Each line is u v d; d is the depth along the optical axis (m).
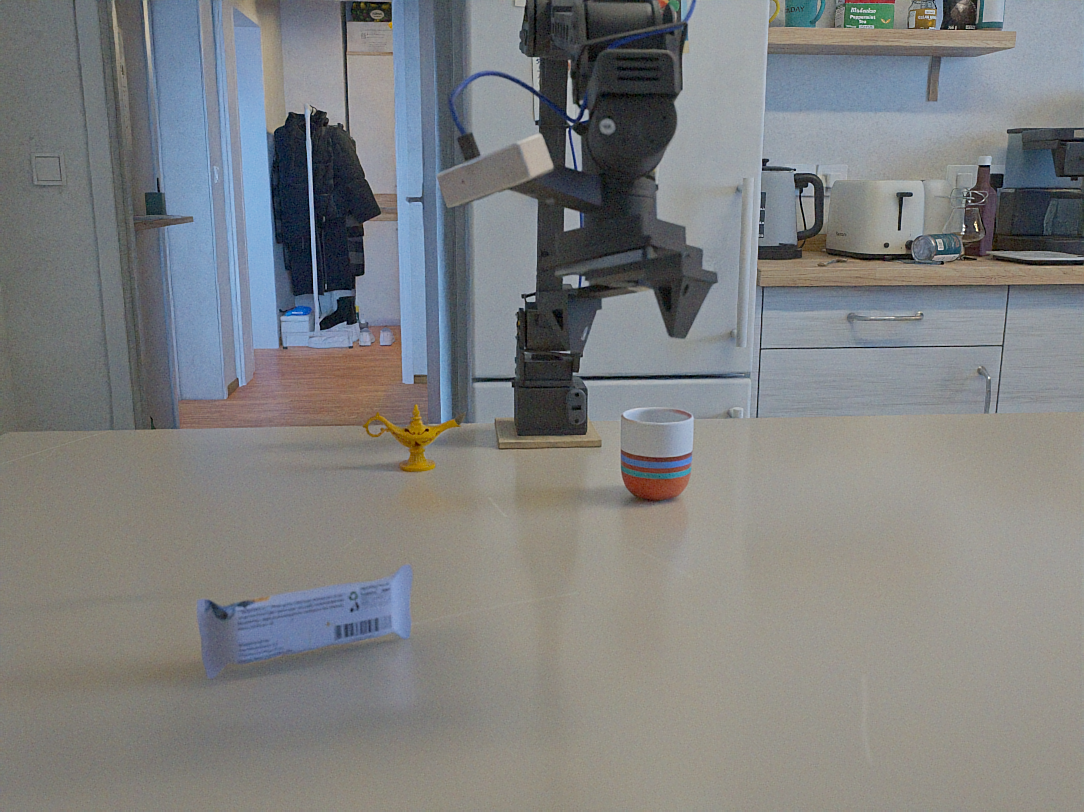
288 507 1.120
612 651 0.780
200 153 4.841
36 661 0.761
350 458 1.317
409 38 5.136
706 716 0.685
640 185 0.748
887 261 2.418
